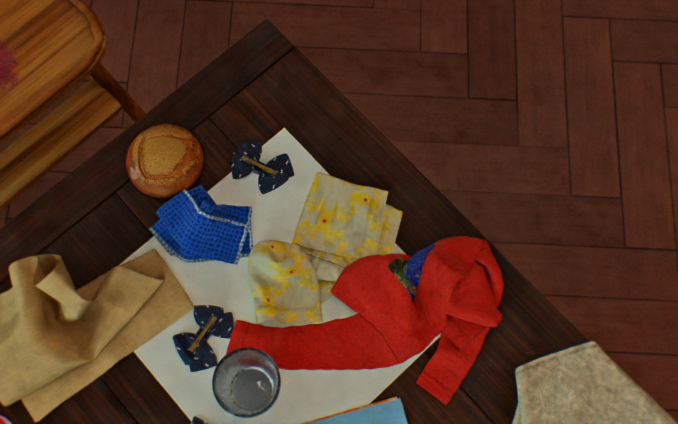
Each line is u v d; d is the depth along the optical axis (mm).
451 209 1206
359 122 1248
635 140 2052
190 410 1111
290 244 1174
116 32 2141
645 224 1984
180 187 1194
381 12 2162
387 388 1125
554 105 2081
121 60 2115
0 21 1278
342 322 1141
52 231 1193
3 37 1270
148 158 1188
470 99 2085
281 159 1221
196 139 1224
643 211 1994
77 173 1221
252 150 1226
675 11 2167
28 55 1260
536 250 1963
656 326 1907
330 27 2148
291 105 1257
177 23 2150
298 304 1154
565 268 1949
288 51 1286
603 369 1129
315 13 2160
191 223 1149
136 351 1135
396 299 1125
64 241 1188
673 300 1926
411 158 2035
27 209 1203
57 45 1266
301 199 1205
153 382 1126
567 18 2159
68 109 1708
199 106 1255
